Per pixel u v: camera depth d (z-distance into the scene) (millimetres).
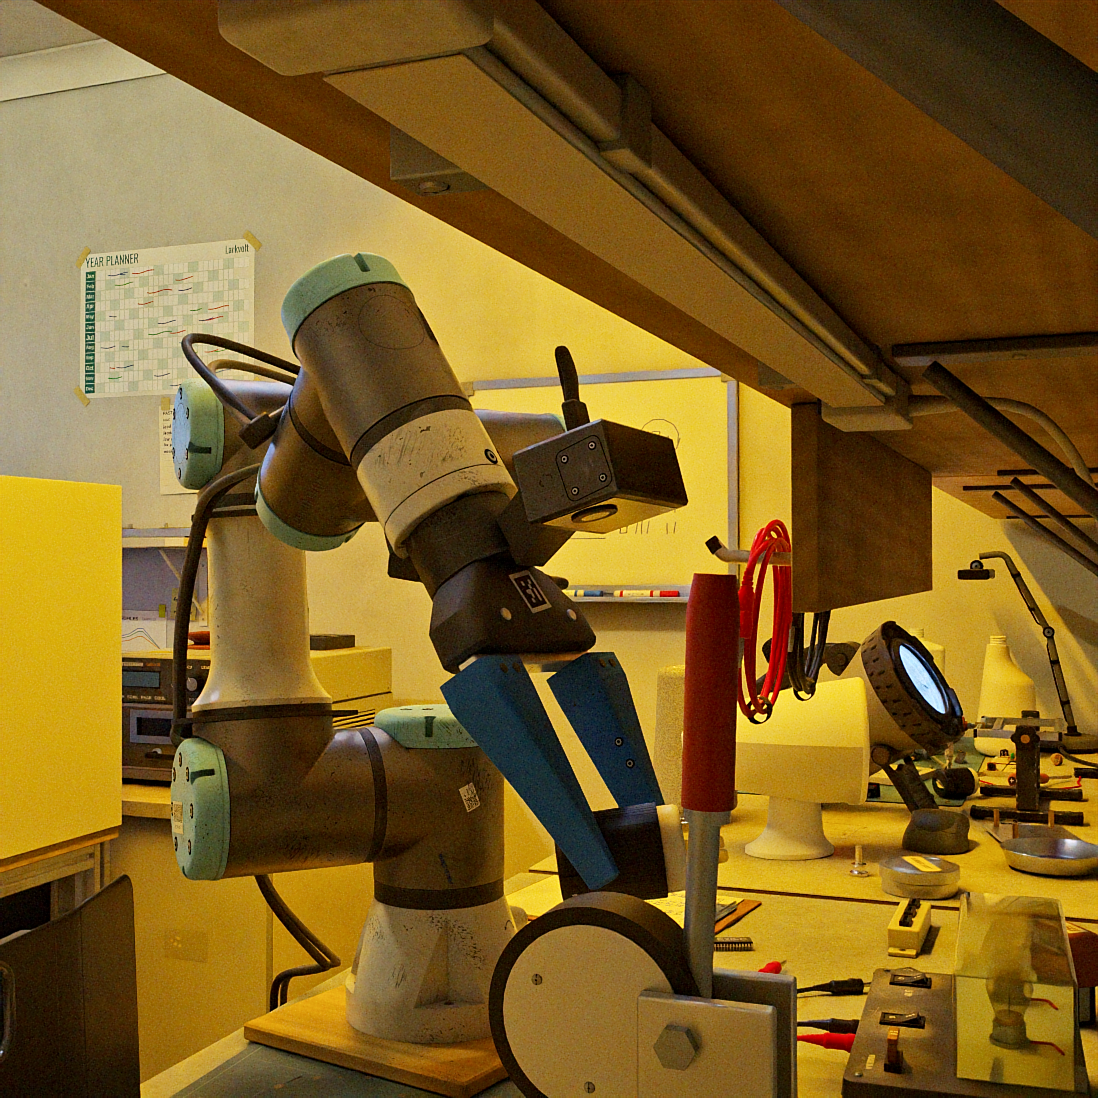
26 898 2700
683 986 367
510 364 2803
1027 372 560
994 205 298
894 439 860
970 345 477
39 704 2072
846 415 555
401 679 2892
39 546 2075
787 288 341
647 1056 363
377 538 2917
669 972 369
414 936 862
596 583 2714
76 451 3226
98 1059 654
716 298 327
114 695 2244
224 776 809
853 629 2534
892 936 1088
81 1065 633
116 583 2251
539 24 183
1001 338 475
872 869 1382
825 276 372
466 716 529
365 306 609
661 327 451
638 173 235
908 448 928
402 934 865
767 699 750
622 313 425
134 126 3171
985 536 2447
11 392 3303
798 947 1102
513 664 539
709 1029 357
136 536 3000
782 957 1074
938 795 1793
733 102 231
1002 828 1554
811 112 237
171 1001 2361
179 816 840
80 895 2226
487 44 177
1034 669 2413
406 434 586
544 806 527
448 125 197
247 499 850
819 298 384
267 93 226
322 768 837
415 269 2888
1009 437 480
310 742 836
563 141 205
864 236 326
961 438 855
